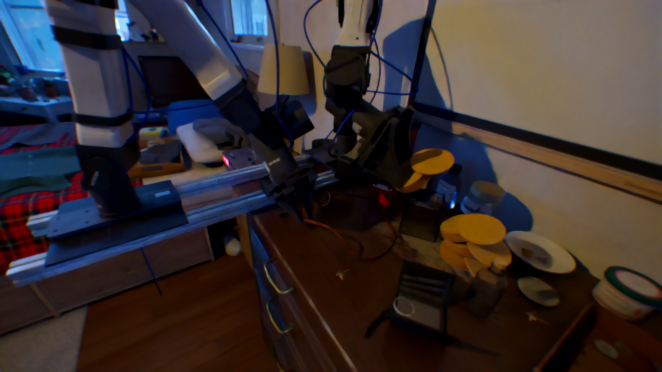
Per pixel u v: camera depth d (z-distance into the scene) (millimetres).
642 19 361
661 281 415
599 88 411
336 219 569
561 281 448
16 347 1070
